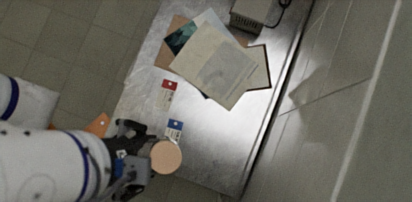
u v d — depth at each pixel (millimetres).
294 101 767
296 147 594
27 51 1935
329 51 618
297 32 1021
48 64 1924
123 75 1911
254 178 901
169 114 1057
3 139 279
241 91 1053
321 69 627
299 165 532
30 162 286
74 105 1895
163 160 542
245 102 1058
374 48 402
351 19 551
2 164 261
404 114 288
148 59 1078
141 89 1067
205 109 1057
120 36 1937
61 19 1954
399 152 274
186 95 1063
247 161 1018
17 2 1971
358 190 319
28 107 922
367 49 425
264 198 687
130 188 504
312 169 462
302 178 490
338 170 372
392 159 280
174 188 1837
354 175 339
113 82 1909
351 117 393
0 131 295
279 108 941
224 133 1048
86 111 1891
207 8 1095
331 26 678
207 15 1091
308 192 441
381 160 298
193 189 1835
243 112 1055
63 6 1963
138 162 392
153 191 1837
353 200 321
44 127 998
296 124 661
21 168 275
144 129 518
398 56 341
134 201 1832
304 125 597
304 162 511
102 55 1926
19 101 893
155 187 1839
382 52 378
